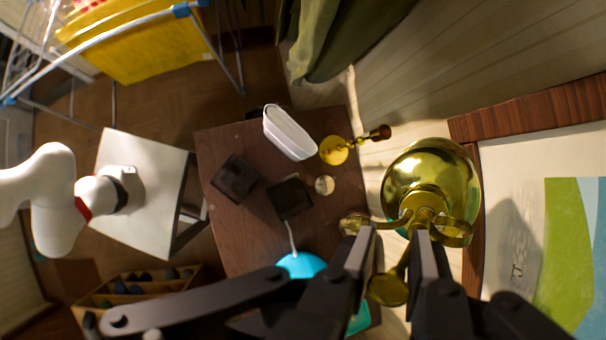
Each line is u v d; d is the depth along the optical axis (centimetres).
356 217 11.4
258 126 50.2
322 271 6.1
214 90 126.5
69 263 99.3
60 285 95.0
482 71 16.2
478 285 18.2
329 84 61.9
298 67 37.2
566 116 7.5
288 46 101.6
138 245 58.7
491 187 17.3
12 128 71.9
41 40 50.2
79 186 35.9
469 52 17.0
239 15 110.5
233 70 128.8
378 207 48.3
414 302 5.3
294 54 33.7
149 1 37.7
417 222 9.9
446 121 23.8
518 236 13.7
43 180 21.9
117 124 114.7
